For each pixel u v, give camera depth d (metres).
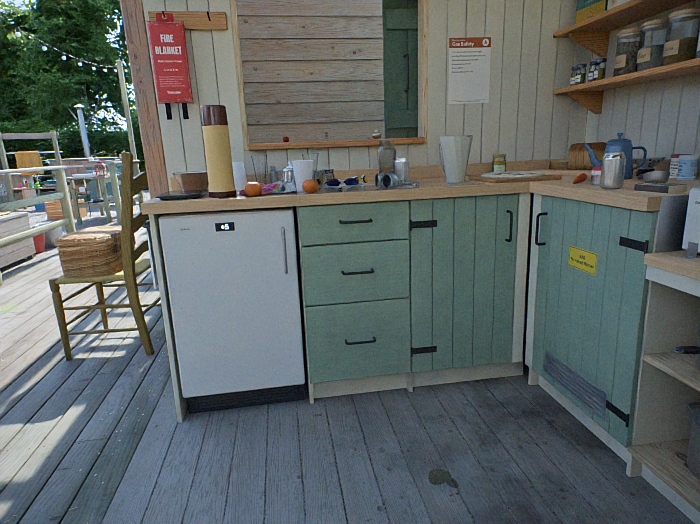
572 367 1.755
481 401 2.000
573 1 2.314
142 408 2.062
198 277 1.812
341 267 1.891
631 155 1.830
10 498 1.567
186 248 1.779
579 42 2.259
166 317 1.828
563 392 1.827
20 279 4.338
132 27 2.049
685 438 1.536
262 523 1.403
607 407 1.579
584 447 1.688
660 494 1.464
